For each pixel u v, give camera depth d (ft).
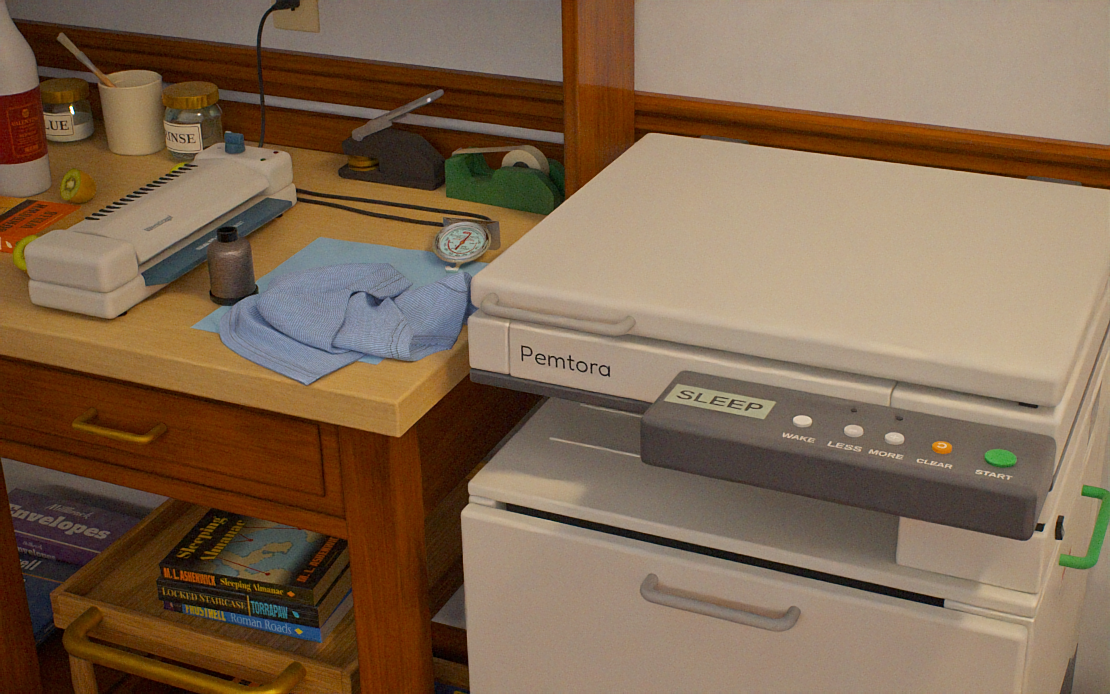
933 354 4.728
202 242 6.074
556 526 5.375
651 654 5.384
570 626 5.475
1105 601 6.795
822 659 5.119
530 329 5.230
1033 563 4.841
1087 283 5.138
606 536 5.317
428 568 6.893
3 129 6.692
